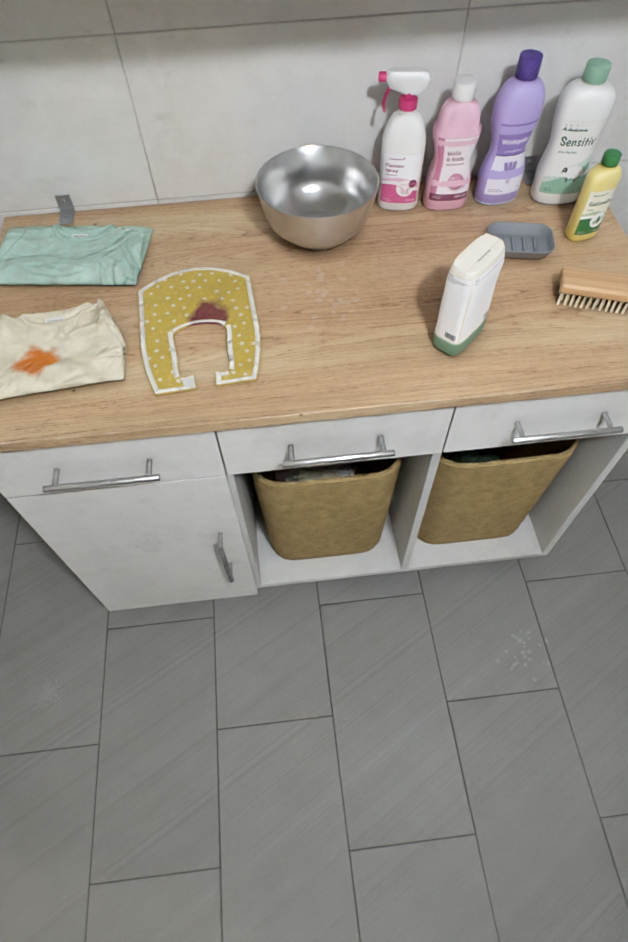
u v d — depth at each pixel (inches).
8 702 63.08
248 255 46.04
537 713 61.53
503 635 65.81
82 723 61.86
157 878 54.70
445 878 54.29
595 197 42.88
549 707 61.82
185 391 39.04
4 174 46.44
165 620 67.43
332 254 45.91
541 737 60.33
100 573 55.71
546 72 44.49
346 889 53.99
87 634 66.76
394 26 40.88
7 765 59.88
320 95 44.10
